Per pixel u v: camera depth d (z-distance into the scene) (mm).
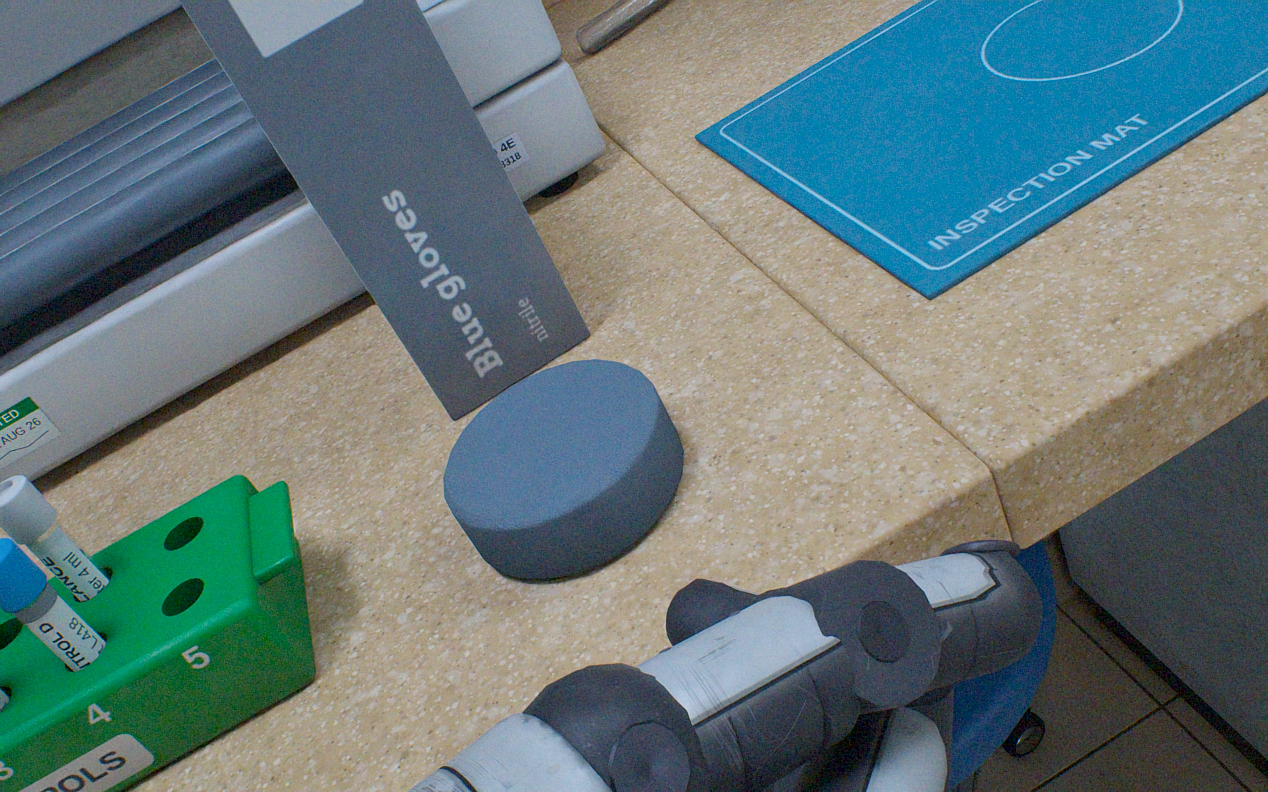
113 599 402
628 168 599
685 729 172
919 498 351
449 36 545
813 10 657
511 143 577
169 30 786
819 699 185
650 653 346
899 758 200
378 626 404
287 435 528
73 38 723
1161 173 424
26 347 554
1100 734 1244
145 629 381
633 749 166
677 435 406
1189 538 1000
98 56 778
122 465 568
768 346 437
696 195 549
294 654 386
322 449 507
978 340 394
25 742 368
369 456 488
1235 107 432
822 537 354
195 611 378
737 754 175
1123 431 362
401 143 424
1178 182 416
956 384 382
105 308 552
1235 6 483
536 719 170
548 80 571
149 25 781
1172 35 485
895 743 204
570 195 602
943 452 361
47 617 368
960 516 354
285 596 405
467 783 160
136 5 727
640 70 691
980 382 378
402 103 419
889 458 368
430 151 430
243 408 564
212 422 565
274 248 560
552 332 482
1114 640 1321
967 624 202
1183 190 412
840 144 525
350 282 581
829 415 394
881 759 198
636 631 355
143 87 796
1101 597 1271
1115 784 1197
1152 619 1172
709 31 694
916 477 358
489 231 452
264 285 567
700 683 178
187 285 554
